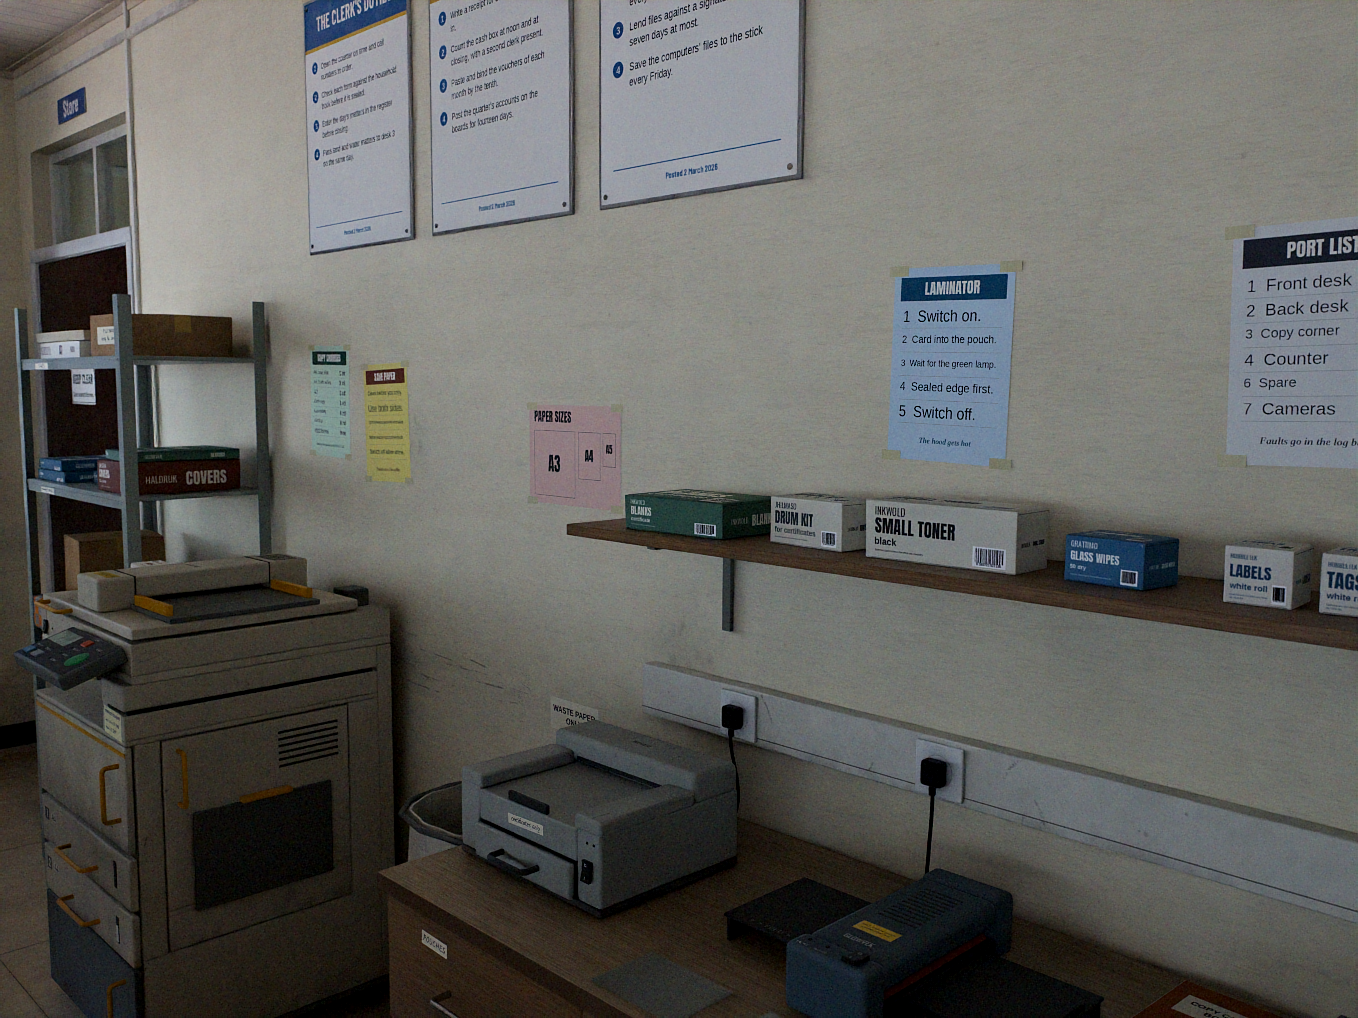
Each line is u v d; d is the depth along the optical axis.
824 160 1.948
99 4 4.065
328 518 3.240
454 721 2.859
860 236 1.907
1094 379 1.641
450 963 1.801
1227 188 1.497
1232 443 1.513
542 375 2.522
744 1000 1.523
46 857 2.957
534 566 2.588
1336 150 1.406
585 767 2.056
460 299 2.720
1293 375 1.455
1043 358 1.693
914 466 1.863
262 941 2.752
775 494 2.074
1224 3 1.485
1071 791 1.669
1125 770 1.647
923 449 1.847
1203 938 1.585
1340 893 1.425
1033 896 1.764
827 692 2.021
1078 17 1.622
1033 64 1.674
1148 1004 1.518
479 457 2.709
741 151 2.065
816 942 1.486
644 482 2.315
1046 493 1.704
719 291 2.137
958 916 1.565
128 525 3.176
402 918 1.895
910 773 1.865
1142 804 1.595
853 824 2.000
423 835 2.298
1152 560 1.449
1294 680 1.480
